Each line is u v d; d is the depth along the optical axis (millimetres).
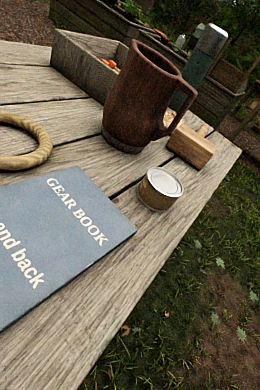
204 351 1008
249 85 8694
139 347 904
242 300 1315
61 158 368
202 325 1092
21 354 185
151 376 853
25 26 2867
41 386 177
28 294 204
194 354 980
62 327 210
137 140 434
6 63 508
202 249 1465
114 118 410
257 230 1930
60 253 243
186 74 712
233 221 1862
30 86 481
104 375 794
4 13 2850
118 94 393
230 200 2053
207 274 1335
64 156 375
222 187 2195
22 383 174
